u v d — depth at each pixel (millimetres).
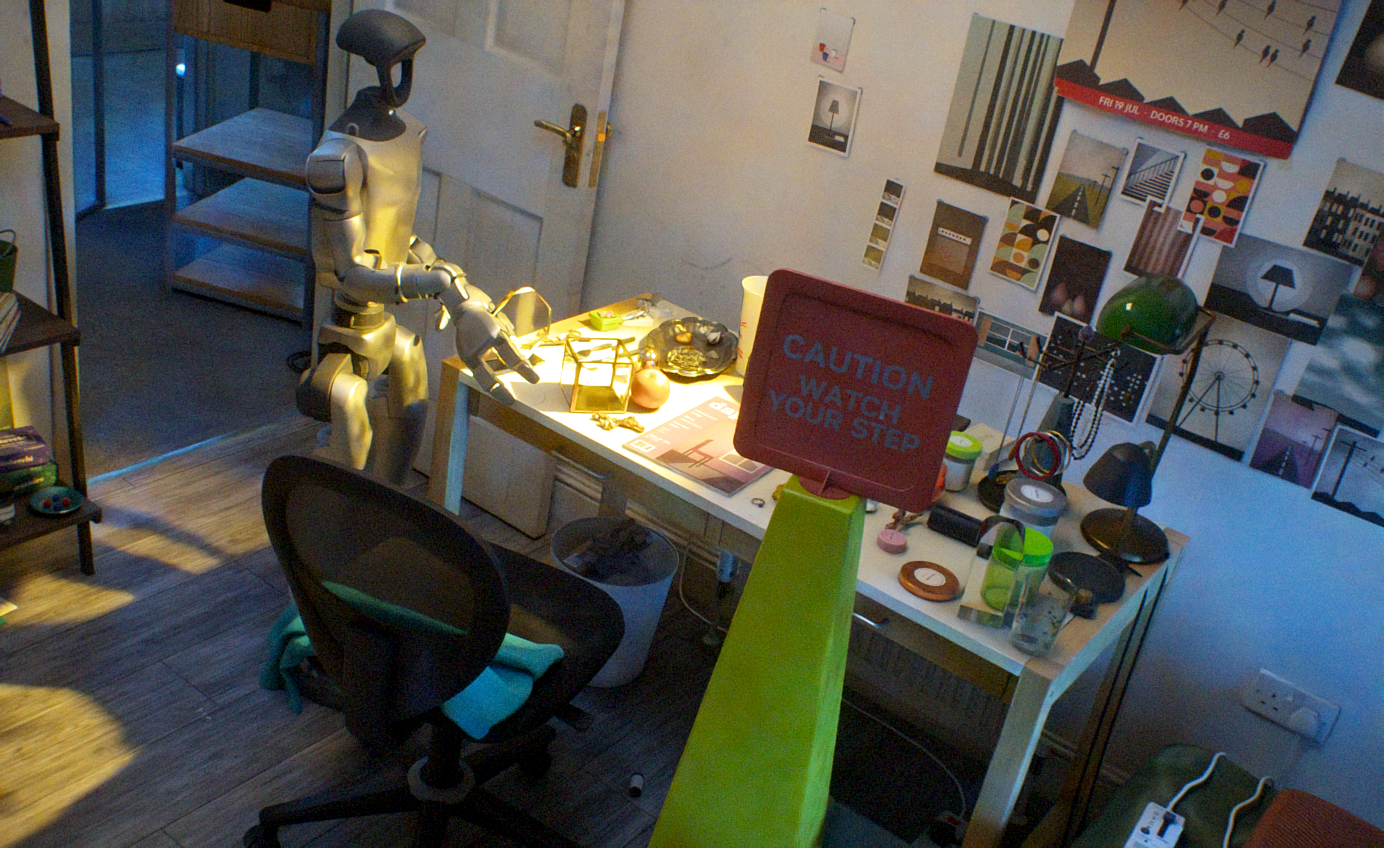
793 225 2920
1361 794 2547
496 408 2544
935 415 1664
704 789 1890
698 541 3314
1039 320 2658
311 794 2586
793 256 2942
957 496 2420
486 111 3162
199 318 4227
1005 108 2579
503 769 2599
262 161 4123
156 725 2675
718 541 2321
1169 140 2425
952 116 2644
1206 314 2347
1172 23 2360
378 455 2814
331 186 2309
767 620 1784
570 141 2980
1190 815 2099
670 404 2544
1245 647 2599
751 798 1870
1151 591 2336
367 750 2713
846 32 2724
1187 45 2356
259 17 3896
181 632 2928
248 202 4420
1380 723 2491
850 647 2962
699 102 2973
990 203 2650
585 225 3107
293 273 4475
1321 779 2583
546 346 2671
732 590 3130
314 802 2421
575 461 2464
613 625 2372
